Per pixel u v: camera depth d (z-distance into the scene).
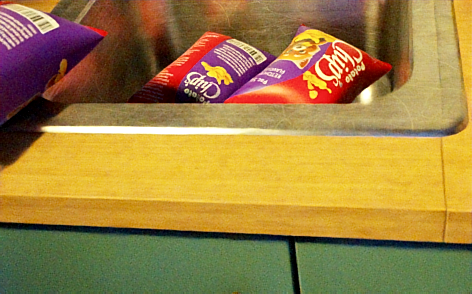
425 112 0.490
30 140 0.529
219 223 0.459
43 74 0.534
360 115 0.496
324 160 0.465
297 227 0.448
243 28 0.826
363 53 0.738
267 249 0.485
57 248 0.529
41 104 0.564
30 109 0.560
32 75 0.524
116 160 0.495
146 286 0.539
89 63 0.701
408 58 0.565
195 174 0.471
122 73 0.778
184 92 0.708
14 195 0.480
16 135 0.537
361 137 0.480
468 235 0.425
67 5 0.710
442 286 0.476
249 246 0.486
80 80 0.681
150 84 0.727
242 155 0.481
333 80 0.694
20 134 0.537
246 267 0.502
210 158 0.483
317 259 0.482
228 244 0.489
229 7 0.813
